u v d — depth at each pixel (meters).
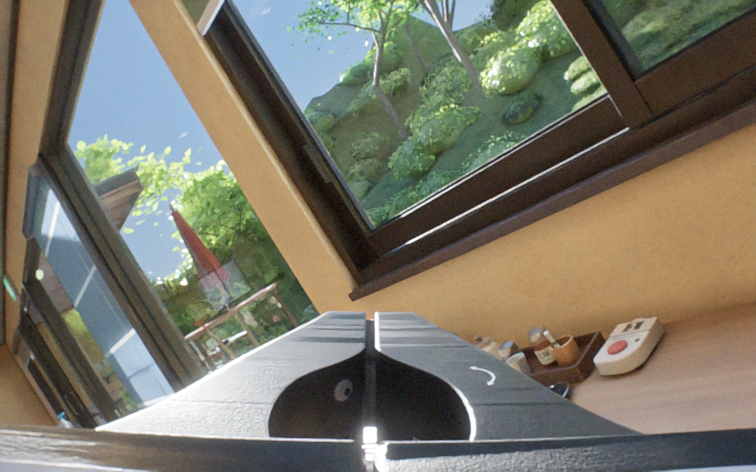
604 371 0.719
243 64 1.285
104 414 4.501
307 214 1.283
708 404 0.538
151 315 2.569
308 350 0.097
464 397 0.080
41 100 2.193
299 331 0.107
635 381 0.668
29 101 2.310
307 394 0.089
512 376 0.087
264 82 1.271
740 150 0.630
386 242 1.232
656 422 0.566
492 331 1.044
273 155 1.284
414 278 1.125
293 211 1.303
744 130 0.618
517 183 0.944
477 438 0.069
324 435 0.093
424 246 1.096
